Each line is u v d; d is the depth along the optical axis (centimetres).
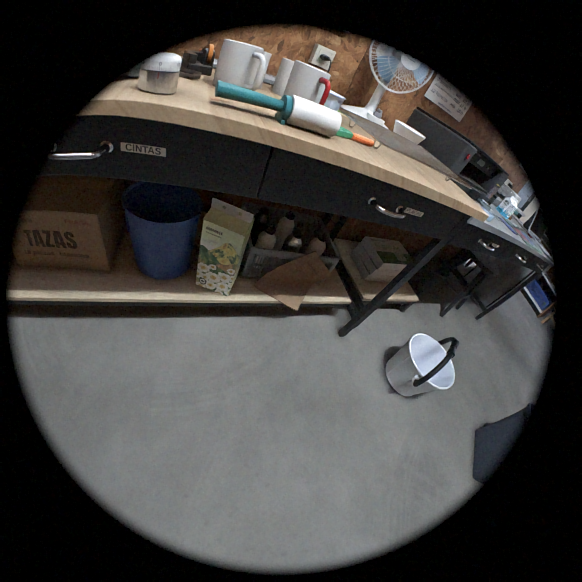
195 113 30.3
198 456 71.2
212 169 40.5
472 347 159.8
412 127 90.9
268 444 80.7
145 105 27.7
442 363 90.6
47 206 56.3
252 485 71.2
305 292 105.8
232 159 39.9
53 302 68.3
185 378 84.5
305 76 42.2
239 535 61.2
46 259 68.1
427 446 100.2
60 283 69.6
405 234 168.1
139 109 27.8
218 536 59.3
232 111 34.8
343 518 72.7
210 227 68.6
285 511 69.3
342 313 133.0
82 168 33.8
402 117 98.4
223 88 32.2
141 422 71.1
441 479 91.9
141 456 65.6
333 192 50.2
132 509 55.9
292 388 96.4
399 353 112.3
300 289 105.9
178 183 40.9
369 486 82.1
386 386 113.1
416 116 88.5
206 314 103.1
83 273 74.8
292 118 38.0
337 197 51.5
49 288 67.2
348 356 116.2
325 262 101.6
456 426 112.5
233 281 89.1
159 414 74.5
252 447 78.4
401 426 102.4
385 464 89.3
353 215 56.9
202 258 78.1
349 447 89.2
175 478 65.3
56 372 69.1
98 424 66.0
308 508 71.8
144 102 27.3
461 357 148.1
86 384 71.1
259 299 94.9
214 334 98.8
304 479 77.2
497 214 103.1
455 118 100.4
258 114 38.3
